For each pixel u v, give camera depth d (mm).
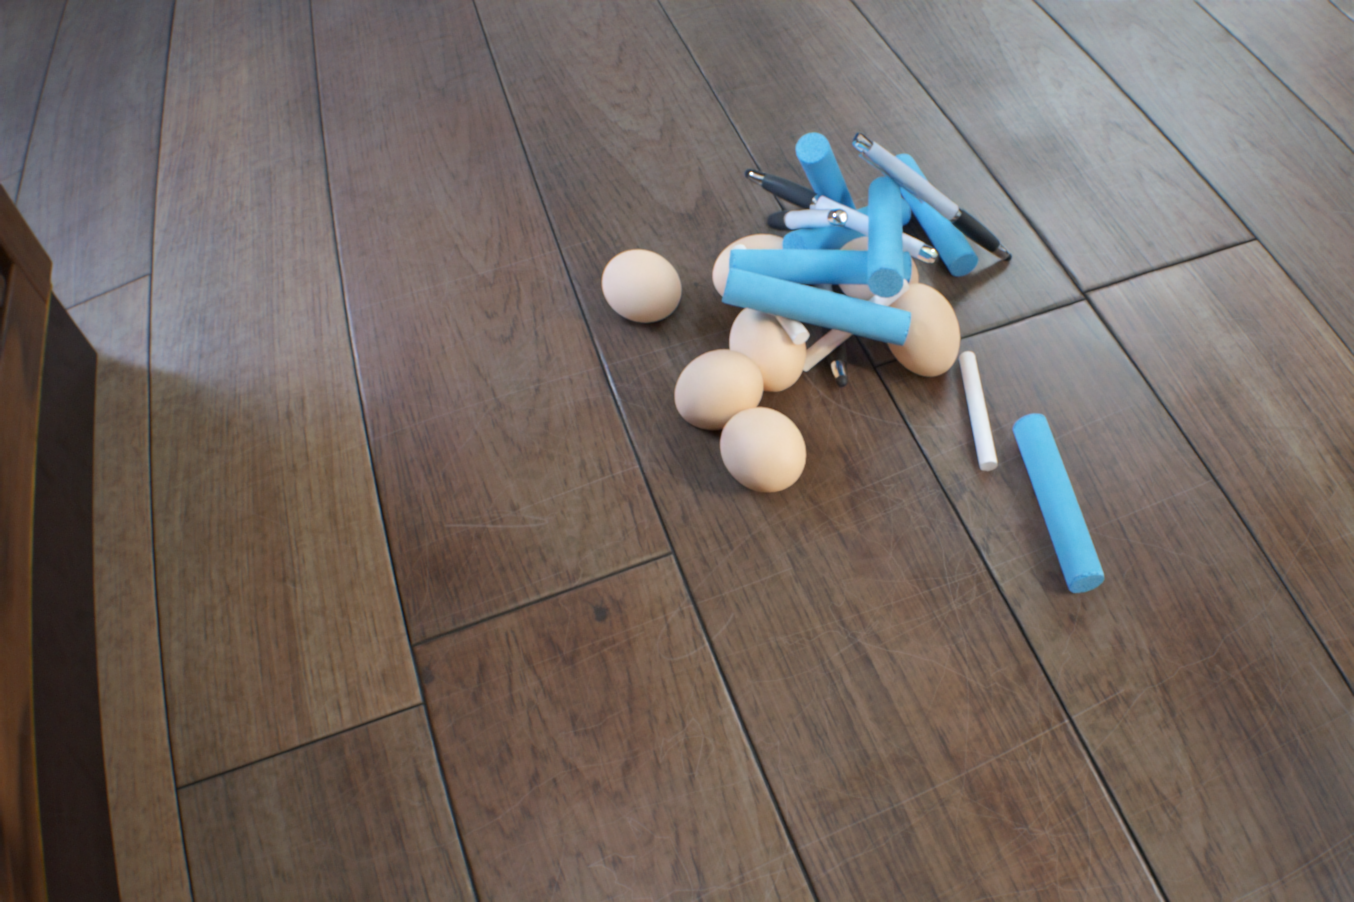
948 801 502
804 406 629
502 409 628
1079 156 752
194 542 578
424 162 755
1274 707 525
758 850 490
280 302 681
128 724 515
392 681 534
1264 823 492
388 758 511
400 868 480
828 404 629
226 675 533
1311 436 618
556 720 525
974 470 604
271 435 620
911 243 633
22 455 488
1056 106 785
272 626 550
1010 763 512
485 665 540
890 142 758
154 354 659
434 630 550
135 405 635
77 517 561
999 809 500
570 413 626
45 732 447
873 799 503
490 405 630
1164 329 662
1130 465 606
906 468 605
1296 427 621
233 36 875
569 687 534
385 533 584
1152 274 688
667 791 506
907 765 513
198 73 844
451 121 781
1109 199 727
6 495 458
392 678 535
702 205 722
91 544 571
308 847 484
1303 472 603
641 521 586
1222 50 838
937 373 627
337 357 653
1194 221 717
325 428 622
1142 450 612
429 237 710
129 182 763
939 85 797
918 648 546
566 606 559
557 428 621
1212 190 736
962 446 613
